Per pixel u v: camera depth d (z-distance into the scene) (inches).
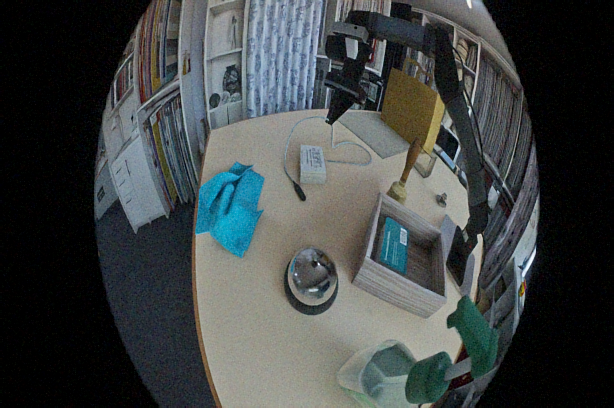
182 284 32.94
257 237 10.52
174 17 13.15
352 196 14.48
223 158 15.77
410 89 22.07
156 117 26.42
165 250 36.85
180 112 34.22
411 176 18.84
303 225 11.78
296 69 45.05
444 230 12.72
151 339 13.25
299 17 34.65
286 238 10.88
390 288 7.75
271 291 8.40
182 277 34.36
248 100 44.00
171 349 17.40
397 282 7.26
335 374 5.78
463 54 29.56
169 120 31.22
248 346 6.06
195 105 43.56
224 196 10.27
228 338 5.97
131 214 27.67
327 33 48.24
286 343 6.66
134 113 20.26
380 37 10.52
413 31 7.23
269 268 9.29
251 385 4.65
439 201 15.95
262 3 27.86
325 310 7.91
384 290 8.08
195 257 8.35
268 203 12.62
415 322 7.48
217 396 3.38
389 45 66.98
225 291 7.65
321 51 55.22
